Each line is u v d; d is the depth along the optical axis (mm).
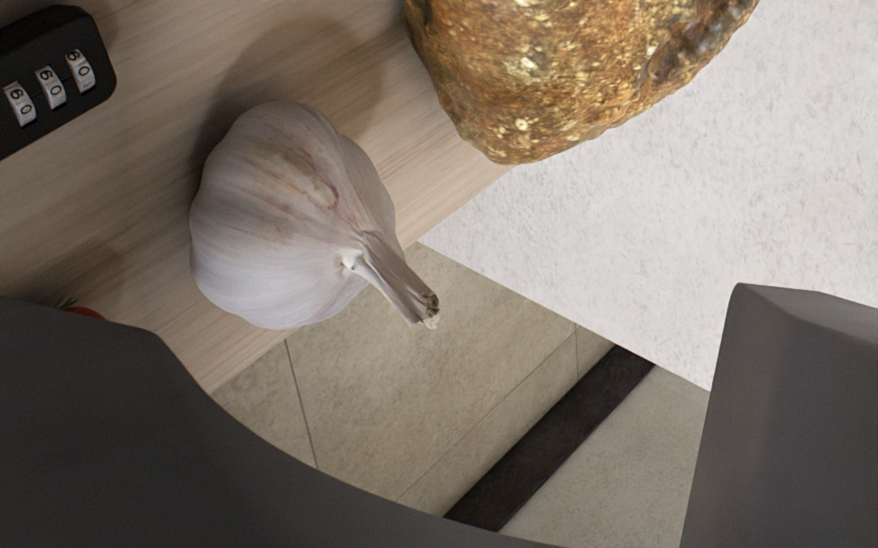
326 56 332
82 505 64
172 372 84
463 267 1880
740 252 687
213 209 286
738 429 139
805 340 124
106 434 72
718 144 653
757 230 670
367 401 1786
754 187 654
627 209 723
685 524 158
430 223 401
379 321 1742
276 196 286
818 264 657
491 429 2138
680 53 347
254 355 350
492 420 2130
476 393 2049
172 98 292
